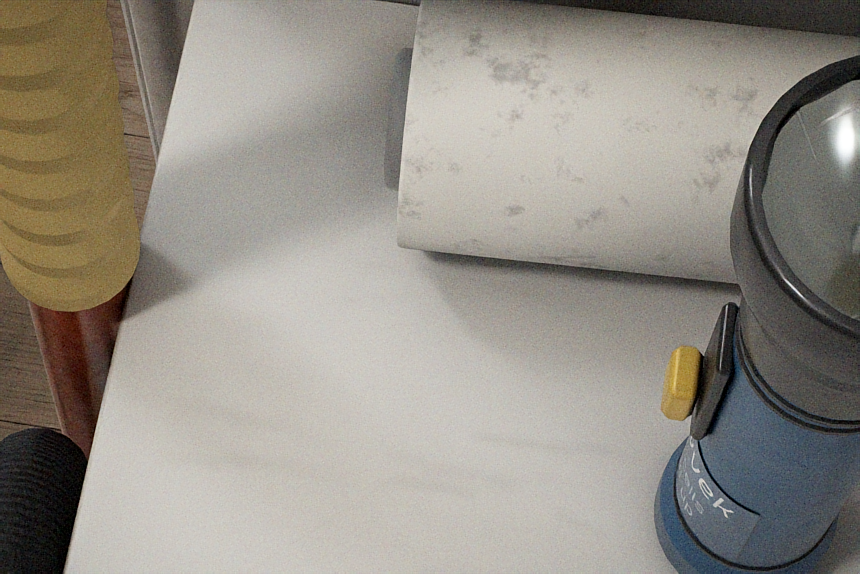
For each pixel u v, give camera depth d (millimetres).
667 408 375
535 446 445
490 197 422
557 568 435
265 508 438
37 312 456
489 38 423
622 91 418
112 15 1815
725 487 385
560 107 417
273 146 469
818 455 353
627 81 419
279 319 454
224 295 456
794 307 294
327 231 462
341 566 434
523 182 420
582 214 423
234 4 482
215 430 444
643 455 444
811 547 415
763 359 332
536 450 444
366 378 449
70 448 461
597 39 424
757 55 424
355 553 435
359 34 480
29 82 356
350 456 443
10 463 445
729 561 415
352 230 462
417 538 437
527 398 448
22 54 348
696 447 392
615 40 424
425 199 423
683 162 417
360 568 434
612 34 425
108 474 440
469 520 438
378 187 466
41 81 356
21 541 430
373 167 468
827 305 291
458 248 436
